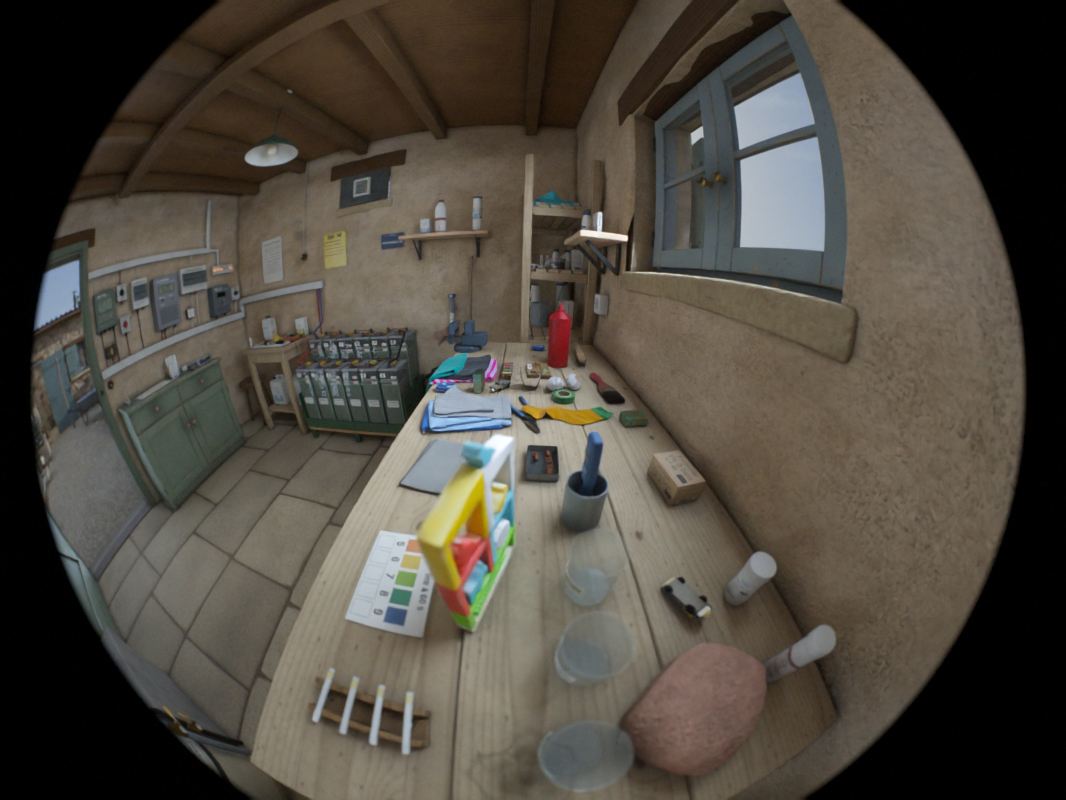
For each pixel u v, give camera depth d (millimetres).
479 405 685
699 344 534
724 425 448
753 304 349
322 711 88
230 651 336
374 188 1602
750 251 423
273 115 627
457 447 547
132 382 610
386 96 898
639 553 332
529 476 471
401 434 591
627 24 394
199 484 1093
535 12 366
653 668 178
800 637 142
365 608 229
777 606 200
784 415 305
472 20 430
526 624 243
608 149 971
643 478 482
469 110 1227
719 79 291
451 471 481
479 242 1825
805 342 251
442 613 247
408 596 258
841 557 148
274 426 2003
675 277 593
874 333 147
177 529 683
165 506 750
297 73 414
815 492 222
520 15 417
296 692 100
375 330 2078
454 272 1937
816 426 242
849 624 88
